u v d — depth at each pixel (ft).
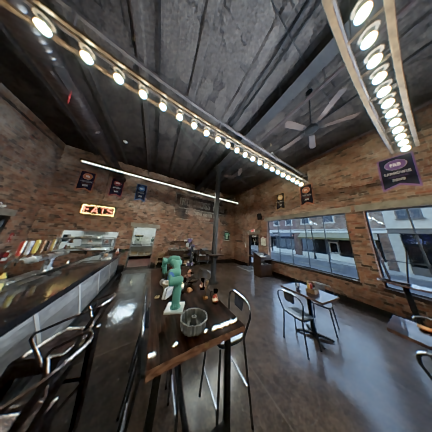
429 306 11.008
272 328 8.485
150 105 12.473
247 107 11.642
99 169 20.861
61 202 18.293
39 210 17.338
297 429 4.476
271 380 5.580
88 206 19.371
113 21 8.357
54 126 16.545
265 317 9.540
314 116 12.651
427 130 12.237
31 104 14.252
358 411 5.222
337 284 14.955
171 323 3.883
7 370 3.608
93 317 4.134
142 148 18.494
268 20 7.781
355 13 4.391
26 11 6.356
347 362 6.982
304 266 18.271
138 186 23.222
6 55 10.917
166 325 3.798
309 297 7.789
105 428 4.296
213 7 7.401
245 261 28.347
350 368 6.705
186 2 7.463
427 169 11.825
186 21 7.952
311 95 9.674
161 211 24.637
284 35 8.225
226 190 31.811
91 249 18.615
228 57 9.058
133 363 4.745
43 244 7.985
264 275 19.649
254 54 8.893
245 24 7.899
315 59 8.149
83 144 19.048
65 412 4.694
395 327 6.087
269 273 20.332
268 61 9.172
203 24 7.879
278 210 22.758
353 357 7.344
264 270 19.836
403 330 5.981
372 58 5.083
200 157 19.141
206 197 30.755
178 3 7.514
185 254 25.730
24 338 5.182
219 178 18.718
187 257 25.045
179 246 24.629
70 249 18.267
